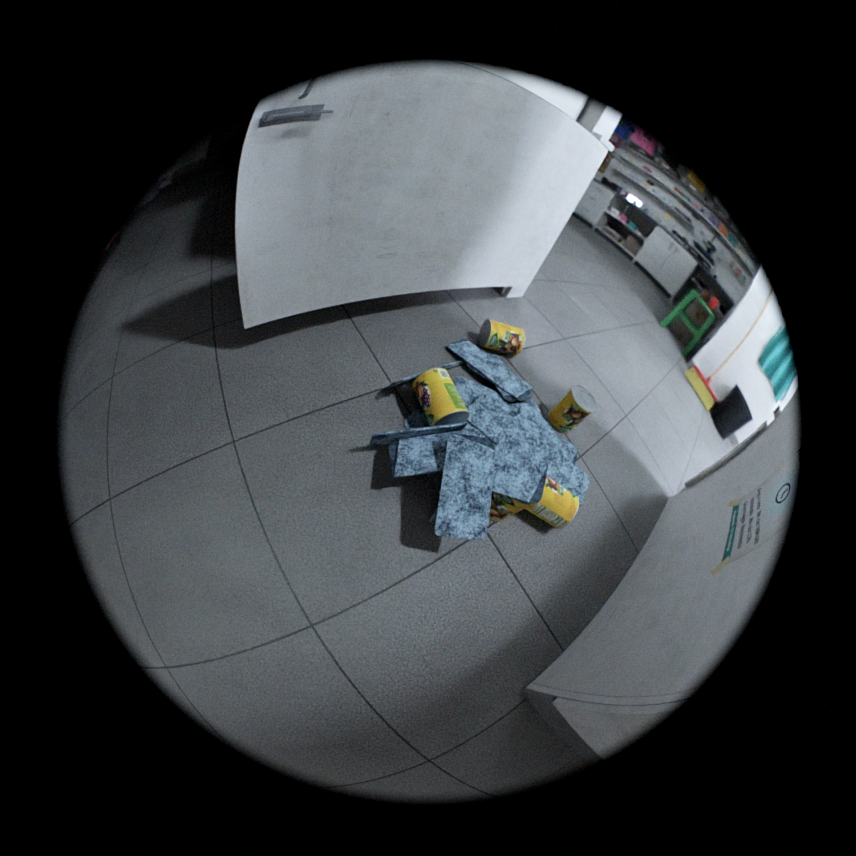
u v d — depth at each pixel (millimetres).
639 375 1056
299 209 363
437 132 324
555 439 660
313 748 228
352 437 548
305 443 514
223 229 822
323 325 669
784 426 261
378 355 667
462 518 435
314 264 484
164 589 293
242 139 2364
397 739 283
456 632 419
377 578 435
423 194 456
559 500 518
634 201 2562
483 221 588
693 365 1309
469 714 336
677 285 2560
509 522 550
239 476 445
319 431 534
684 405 1132
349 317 706
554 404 759
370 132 282
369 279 595
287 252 427
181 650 246
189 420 456
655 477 761
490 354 774
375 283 615
